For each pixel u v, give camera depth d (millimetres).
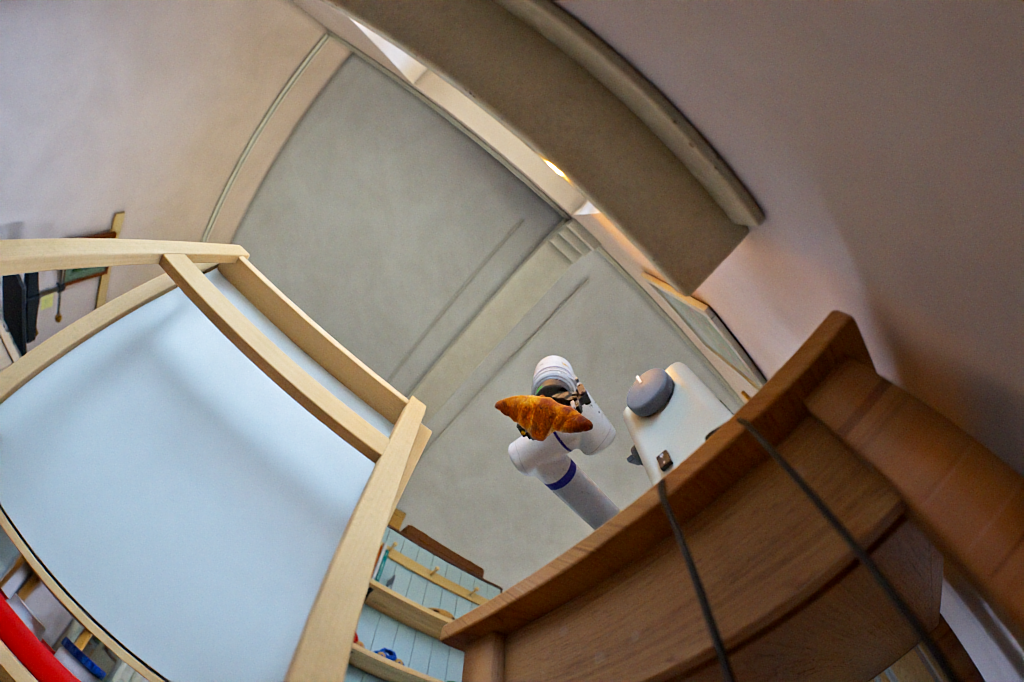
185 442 352
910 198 114
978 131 54
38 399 188
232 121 1290
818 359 229
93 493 215
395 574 1550
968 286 107
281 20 1020
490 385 2496
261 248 2098
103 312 310
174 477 316
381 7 234
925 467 131
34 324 567
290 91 1508
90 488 214
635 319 2348
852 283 224
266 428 464
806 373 233
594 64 245
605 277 2249
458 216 2099
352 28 893
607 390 2525
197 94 951
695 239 326
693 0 124
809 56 103
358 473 540
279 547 375
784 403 242
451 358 2176
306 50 1337
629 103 269
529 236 2153
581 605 300
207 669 210
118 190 866
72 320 919
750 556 212
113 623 157
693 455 275
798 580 171
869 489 167
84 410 245
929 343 169
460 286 2253
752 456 258
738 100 176
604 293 2285
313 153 1898
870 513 158
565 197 1634
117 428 278
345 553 268
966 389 148
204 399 407
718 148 248
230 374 463
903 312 181
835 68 97
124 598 185
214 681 206
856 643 234
